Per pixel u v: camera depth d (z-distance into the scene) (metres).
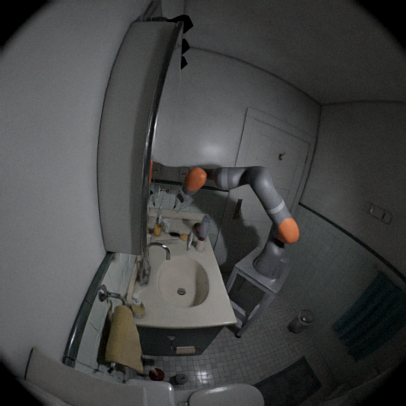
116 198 0.323
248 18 0.434
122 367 0.272
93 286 0.267
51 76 0.073
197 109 1.184
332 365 0.504
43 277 0.118
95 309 0.254
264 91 1.177
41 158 0.115
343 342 0.580
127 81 0.226
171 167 1.356
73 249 0.213
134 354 0.305
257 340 1.054
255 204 1.670
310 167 1.578
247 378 0.661
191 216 1.560
